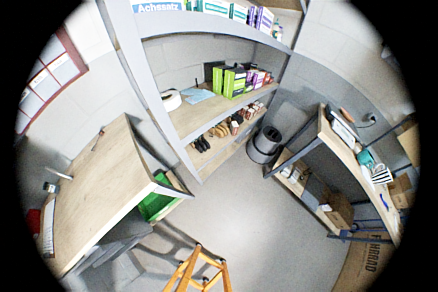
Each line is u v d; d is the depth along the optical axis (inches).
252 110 34.03
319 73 16.47
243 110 35.17
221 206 38.11
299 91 26.26
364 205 16.31
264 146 39.83
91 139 11.21
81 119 7.86
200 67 20.42
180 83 20.39
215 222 34.75
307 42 12.22
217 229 33.31
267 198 39.52
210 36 14.24
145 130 21.96
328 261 17.24
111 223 6.03
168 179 35.23
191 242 30.10
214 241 30.74
